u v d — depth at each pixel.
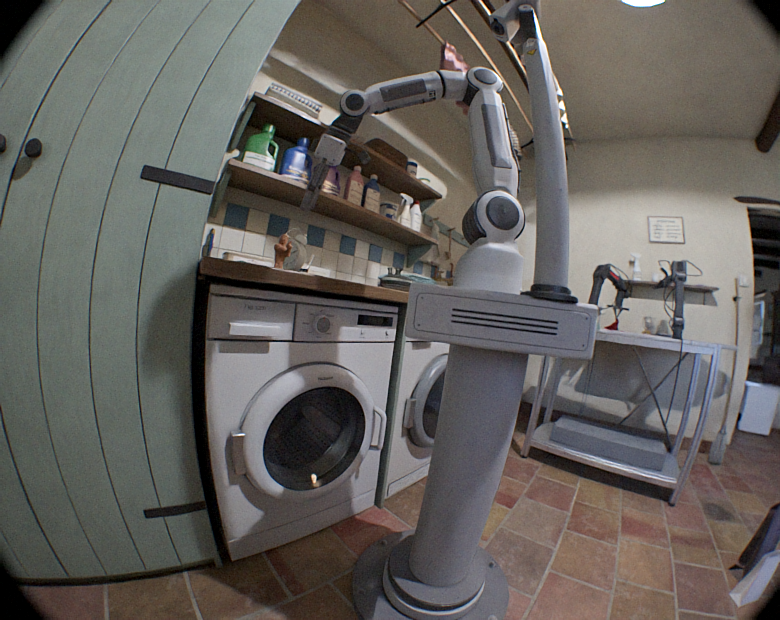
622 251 1.745
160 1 0.199
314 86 1.102
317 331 0.668
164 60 0.278
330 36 1.080
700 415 0.715
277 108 0.819
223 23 0.331
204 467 0.658
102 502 0.262
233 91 0.414
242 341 0.548
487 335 0.343
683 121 1.082
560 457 1.390
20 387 0.166
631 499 0.847
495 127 0.489
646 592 0.333
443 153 1.975
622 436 1.133
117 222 0.309
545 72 0.323
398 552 0.576
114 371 0.324
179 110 0.344
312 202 0.606
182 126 0.360
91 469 0.261
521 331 0.332
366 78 1.329
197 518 0.425
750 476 0.591
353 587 0.493
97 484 0.263
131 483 0.323
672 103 0.998
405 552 0.577
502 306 0.339
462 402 0.472
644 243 1.605
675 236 1.399
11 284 0.155
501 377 0.449
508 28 0.370
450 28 1.115
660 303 1.506
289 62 0.966
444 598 0.417
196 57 0.325
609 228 1.822
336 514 0.782
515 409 0.468
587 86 1.268
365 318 0.806
